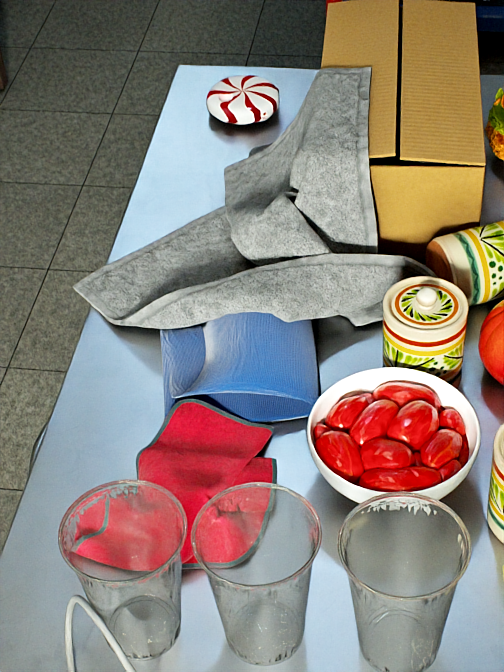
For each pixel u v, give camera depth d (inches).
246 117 57.91
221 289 46.90
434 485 39.64
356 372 46.46
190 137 58.41
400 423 41.03
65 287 102.33
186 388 44.89
